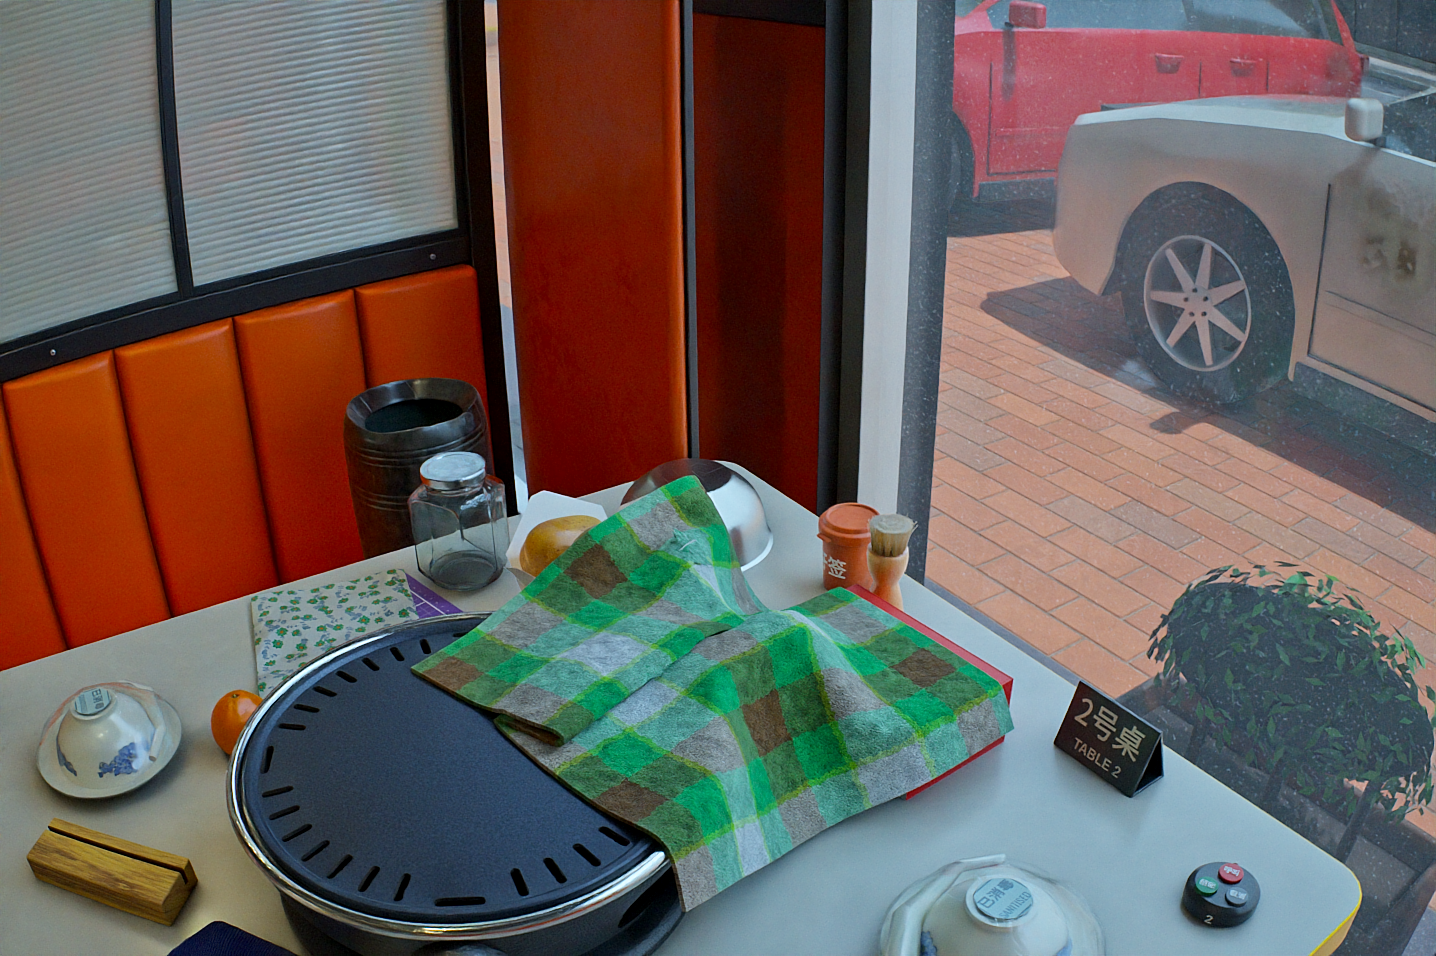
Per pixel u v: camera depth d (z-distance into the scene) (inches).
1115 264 145.44
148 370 57.46
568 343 63.41
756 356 64.61
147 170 55.05
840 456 62.51
